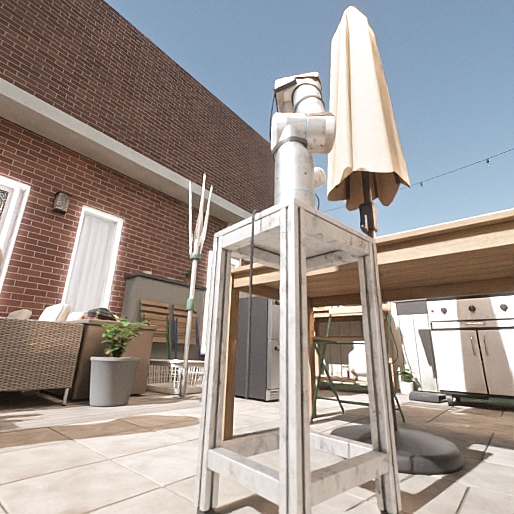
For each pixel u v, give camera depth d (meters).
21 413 1.678
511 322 2.288
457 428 1.650
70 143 3.645
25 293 3.153
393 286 1.614
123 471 0.919
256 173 6.761
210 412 0.718
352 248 0.813
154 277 3.938
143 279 3.857
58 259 3.442
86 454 1.057
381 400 0.743
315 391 1.768
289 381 0.561
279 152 0.935
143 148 4.580
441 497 0.813
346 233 0.791
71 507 0.702
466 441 1.387
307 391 0.567
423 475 0.963
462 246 0.881
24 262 3.192
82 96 3.988
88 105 4.030
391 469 0.700
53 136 3.532
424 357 3.238
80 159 3.826
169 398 2.377
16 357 1.785
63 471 0.906
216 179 5.713
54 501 0.727
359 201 1.712
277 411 1.973
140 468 0.947
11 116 3.244
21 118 3.268
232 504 0.738
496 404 2.632
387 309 1.864
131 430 1.399
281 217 0.679
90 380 2.010
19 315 2.486
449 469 0.983
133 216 4.256
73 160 3.758
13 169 3.259
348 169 1.414
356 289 1.714
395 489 0.699
